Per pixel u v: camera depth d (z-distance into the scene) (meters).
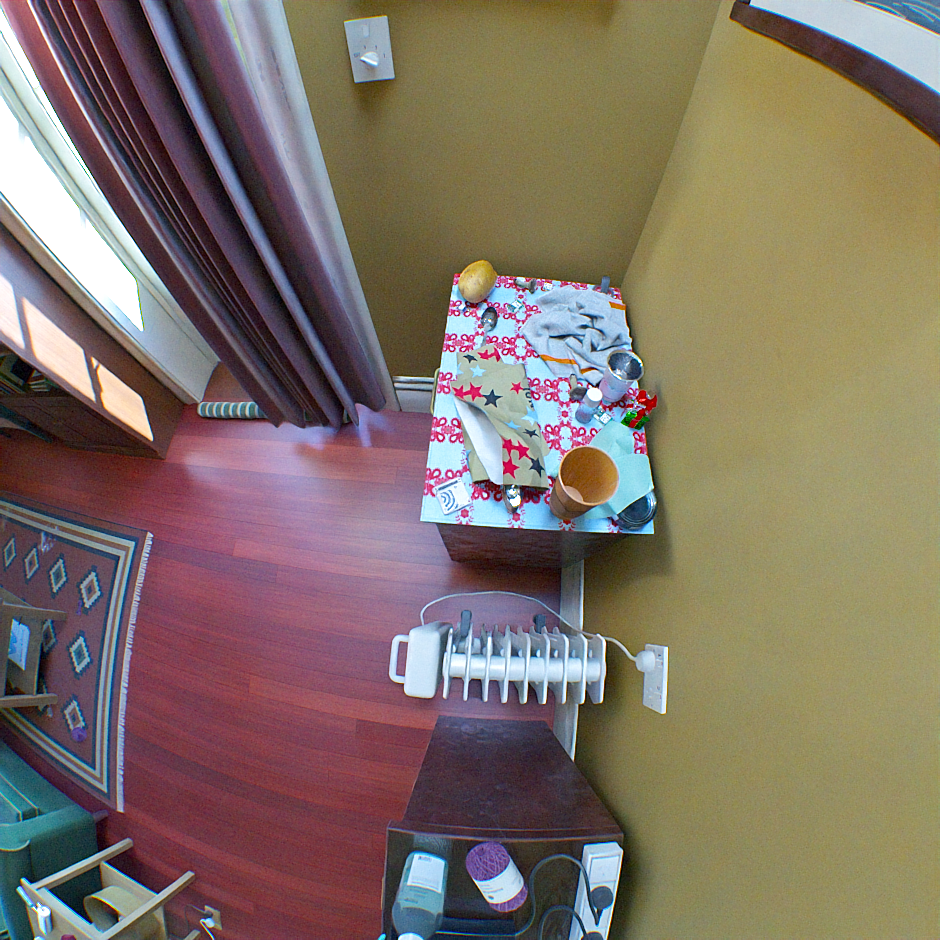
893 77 0.100
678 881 0.308
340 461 1.536
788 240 0.306
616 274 0.874
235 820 0.948
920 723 0.123
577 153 0.596
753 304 0.388
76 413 1.134
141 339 1.215
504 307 0.834
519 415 0.714
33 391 1.027
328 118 0.543
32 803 0.590
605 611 0.885
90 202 0.786
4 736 0.886
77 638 1.177
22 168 0.494
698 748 0.392
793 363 0.324
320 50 0.415
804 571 0.290
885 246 0.183
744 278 0.401
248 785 1.017
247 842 0.913
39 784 0.718
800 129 0.240
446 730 0.995
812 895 0.129
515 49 0.422
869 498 0.221
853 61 0.127
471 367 0.749
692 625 0.489
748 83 0.293
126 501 1.461
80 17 0.163
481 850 0.412
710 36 0.328
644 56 0.395
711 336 0.495
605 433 0.679
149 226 0.623
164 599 1.291
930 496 0.160
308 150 0.590
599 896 0.341
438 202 0.735
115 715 1.061
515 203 0.724
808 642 0.264
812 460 0.296
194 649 1.219
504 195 0.708
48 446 1.593
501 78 0.474
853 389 0.242
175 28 0.288
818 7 0.130
